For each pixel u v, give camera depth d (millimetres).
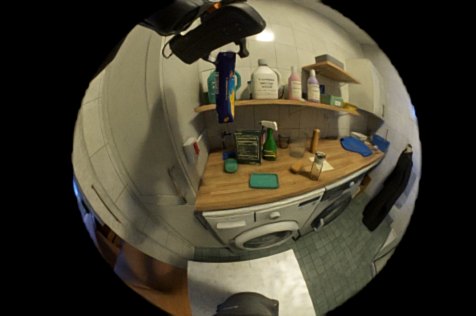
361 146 677
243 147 566
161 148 294
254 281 185
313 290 286
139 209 375
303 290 114
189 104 442
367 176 1039
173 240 581
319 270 480
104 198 153
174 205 436
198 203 391
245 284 176
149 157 306
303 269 558
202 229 594
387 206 332
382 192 526
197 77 537
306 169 528
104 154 179
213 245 791
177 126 330
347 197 535
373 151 613
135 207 347
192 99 481
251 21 55
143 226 353
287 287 144
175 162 328
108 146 206
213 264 240
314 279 407
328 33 301
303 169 531
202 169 580
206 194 434
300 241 853
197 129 562
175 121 314
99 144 140
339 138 915
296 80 445
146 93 198
